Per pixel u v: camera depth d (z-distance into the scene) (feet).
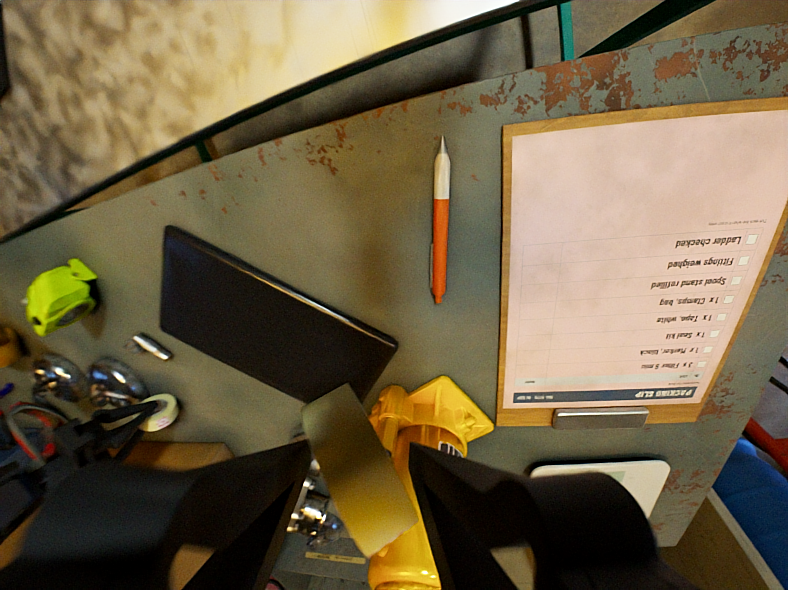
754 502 3.587
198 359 1.237
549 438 1.145
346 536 1.860
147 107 0.924
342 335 1.011
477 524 0.188
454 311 0.935
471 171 0.735
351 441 0.274
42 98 0.952
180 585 1.143
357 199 0.813
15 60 0.896
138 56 0.851
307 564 4.542
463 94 0.658
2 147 1.071
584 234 0.750
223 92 0.874
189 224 0.928
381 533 0.263
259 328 1.056
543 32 2.537
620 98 0.610
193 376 1.299
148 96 0.907
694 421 0.985
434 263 0.835
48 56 0.879
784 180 0.608
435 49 2.737
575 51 2.565
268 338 1.072
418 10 0.714
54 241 1.054
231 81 0.856
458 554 0.232
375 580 0.701
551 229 0.758
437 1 0.699
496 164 0.718
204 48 0.820
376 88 2.974
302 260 0.930
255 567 0.207
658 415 0.996
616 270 0.780
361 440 0.275
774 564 3.076
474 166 0.728
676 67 0.564
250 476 0.201
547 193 0.718
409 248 0.858
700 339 0.834
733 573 3.118
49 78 0.915
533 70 0.614
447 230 0.791
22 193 1.167
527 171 0.702
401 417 1.017
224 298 1.016
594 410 1.004
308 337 1.040
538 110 0.649
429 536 0.268
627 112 0.610
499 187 0.743
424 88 2.913
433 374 1.072
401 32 0.742
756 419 4.196
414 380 1.100
